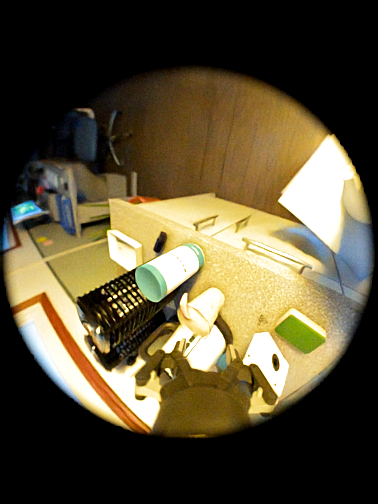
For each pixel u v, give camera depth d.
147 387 0.139
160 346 0.768
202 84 1.048
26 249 1.232
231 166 1.167
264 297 0.378
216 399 0.099
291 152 0.915
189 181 1.419
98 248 1.420
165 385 0.138
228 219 0.756
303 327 0.310
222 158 1.184
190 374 0.146
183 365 0.162
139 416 0.505
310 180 0.393
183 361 0.169
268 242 0.586
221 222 0.703
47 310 0.794
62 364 0.614
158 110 1.342
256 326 0.419
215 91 1.022
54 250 1.291
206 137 1.194
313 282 0.328
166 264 0.348
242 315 0.434
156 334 0.505
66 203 1.307
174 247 0.503
